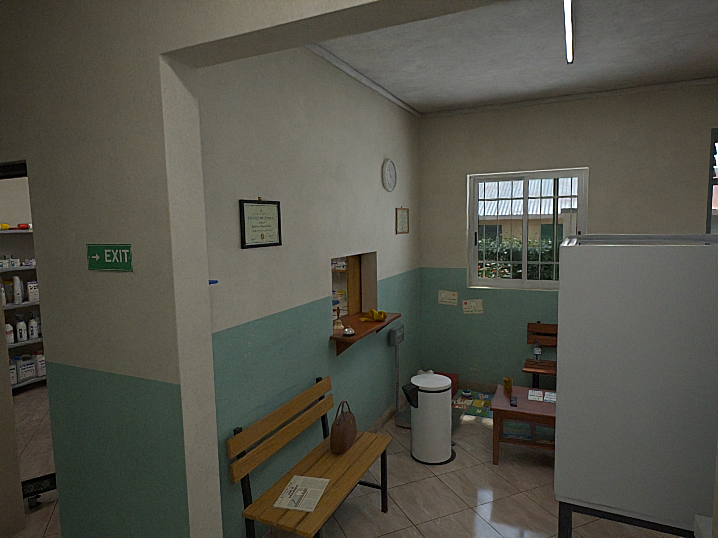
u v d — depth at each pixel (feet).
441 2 3.520
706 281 4.531
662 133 12.967
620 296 4.872
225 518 7.419
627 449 4.991
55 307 5.561
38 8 5.137
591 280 4.978
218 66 7.030
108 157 4.902
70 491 5.817
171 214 4.628
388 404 13.882
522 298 15.027
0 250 17.119
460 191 15.526
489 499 9.794
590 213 13.937
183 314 4.801
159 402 4.953
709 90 12.424
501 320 15.384
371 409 12.714
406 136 14.756
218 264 7.134
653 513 4.943
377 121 12.610
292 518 7.009
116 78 4.732
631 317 4.847
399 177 14.268
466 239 15.605
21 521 9.104
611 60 10.781
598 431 5.100
